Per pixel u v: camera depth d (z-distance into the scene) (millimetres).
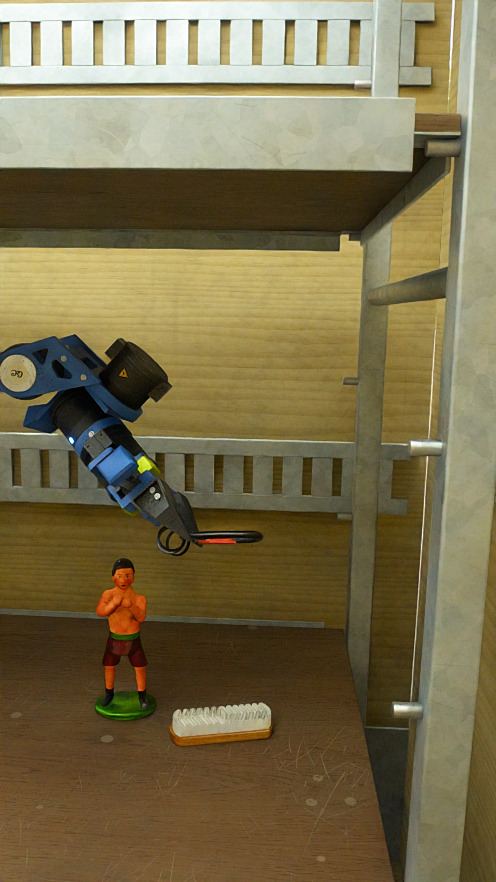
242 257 1173
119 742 783
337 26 1096
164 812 672
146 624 1088
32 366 686
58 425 728
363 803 690
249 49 1109
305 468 1226
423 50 1105
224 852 622
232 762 752
